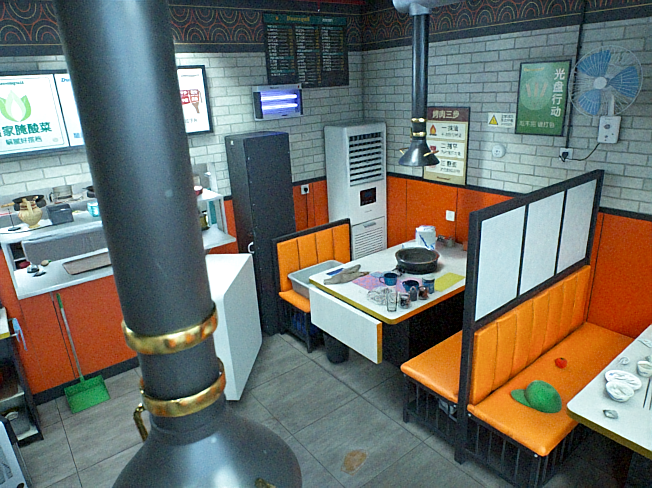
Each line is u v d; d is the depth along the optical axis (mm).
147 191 478
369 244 4641
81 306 3381
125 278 513
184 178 508
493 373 2535
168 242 504
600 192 2938
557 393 2402
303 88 4114
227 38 3573
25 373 3249
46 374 3340
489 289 2392
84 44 426
